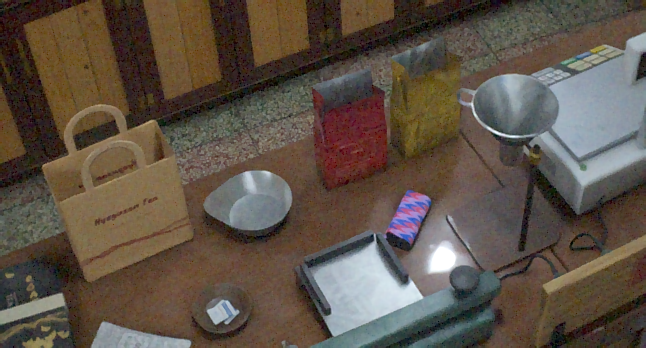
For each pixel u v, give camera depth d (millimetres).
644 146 1875
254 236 1921
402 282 1790
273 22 3201
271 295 1832
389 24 3423
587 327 1750
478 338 1734
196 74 3207
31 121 3022
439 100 1950
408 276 1797
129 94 3127
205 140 3334
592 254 1851
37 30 2818
